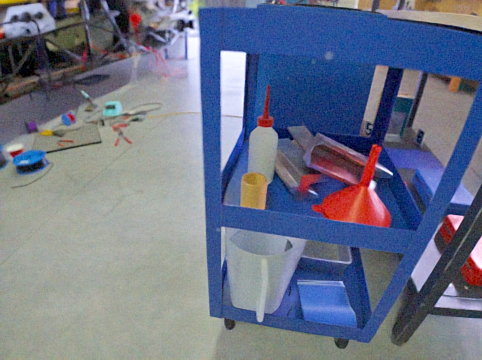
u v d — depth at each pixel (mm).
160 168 1679
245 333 854
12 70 2181
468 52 338
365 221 564
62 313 866
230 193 681
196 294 966
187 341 823
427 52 351
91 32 2398
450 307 695
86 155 1785
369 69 1055
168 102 2766
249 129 931
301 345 825
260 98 1197
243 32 384
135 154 1818
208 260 644
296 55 387
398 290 586
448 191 445
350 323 734
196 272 1046
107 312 886
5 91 1703
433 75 5000
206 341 826
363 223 563
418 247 516
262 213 546
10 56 2123
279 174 701
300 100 1170
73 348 772
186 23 4575
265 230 568
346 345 768
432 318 895
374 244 535
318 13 354
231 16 376
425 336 840
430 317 899
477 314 690
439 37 338
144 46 3502
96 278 997
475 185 1656
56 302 897
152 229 1232
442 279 644
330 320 739
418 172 1178
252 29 380
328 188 717
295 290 847
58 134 1971
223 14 376
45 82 1987
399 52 359
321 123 1204
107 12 2472
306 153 669
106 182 1530
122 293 952
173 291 972
